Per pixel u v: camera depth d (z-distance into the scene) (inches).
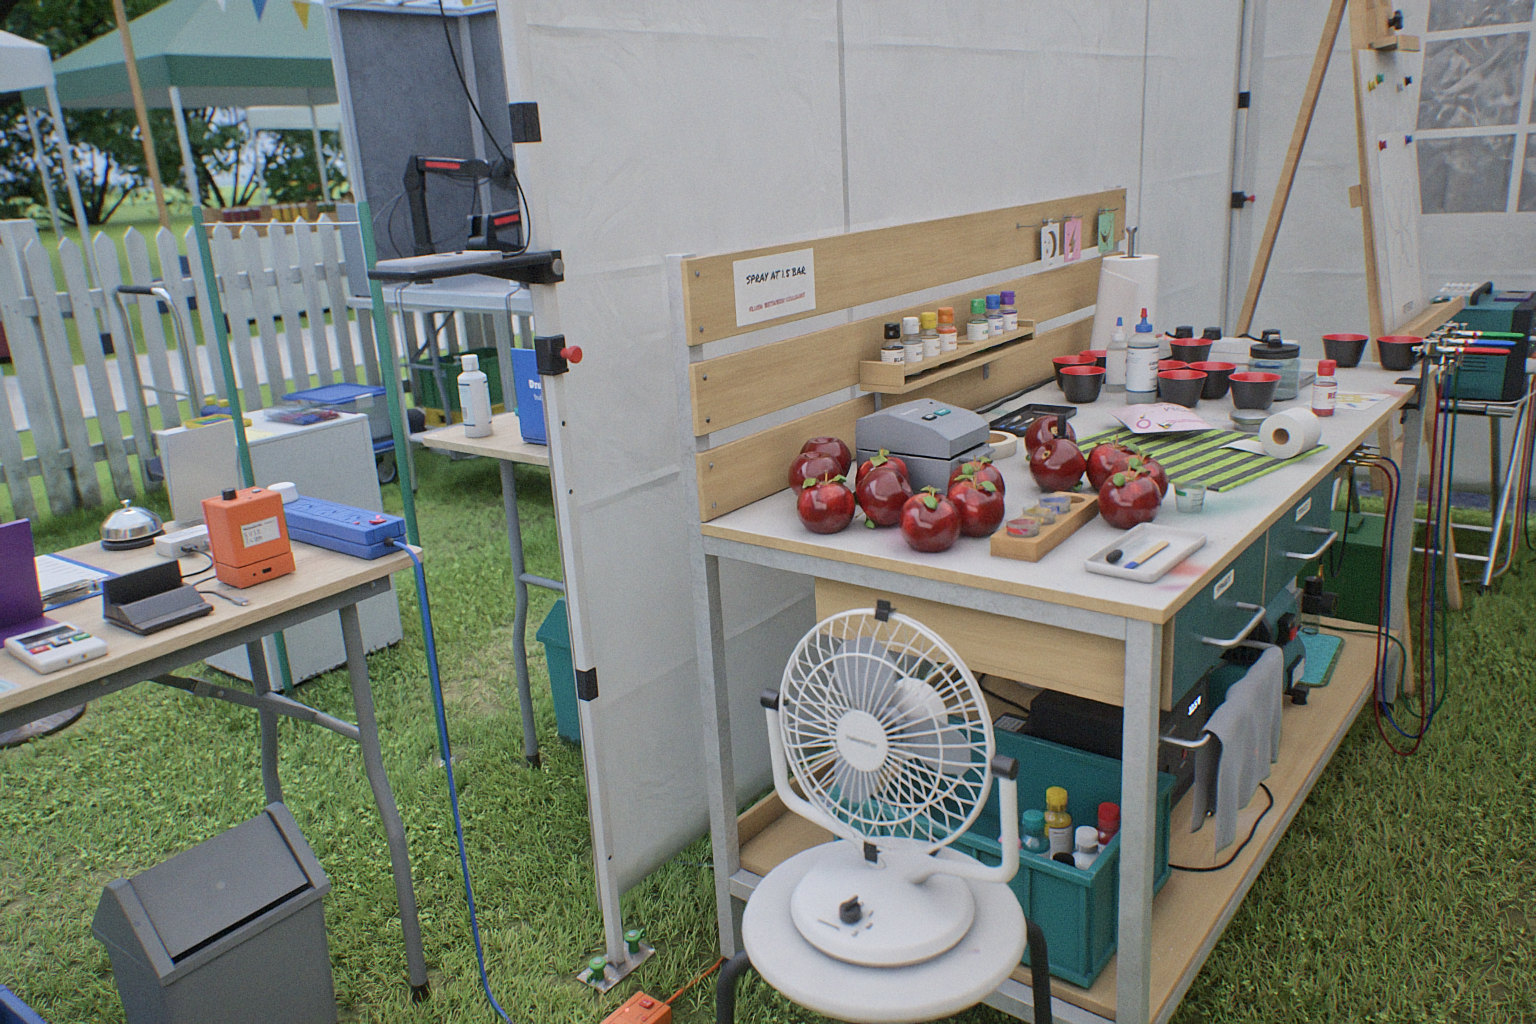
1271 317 155.50
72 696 54.23
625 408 71.45
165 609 57.90
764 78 77.56
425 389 210.78
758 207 78.82
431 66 183.02
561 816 94.10
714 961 76.32
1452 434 91.73
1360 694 90.20
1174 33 131.27
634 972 75.47
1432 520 148.52
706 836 88.75
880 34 87.20
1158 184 133.80
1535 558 132.37
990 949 48.77
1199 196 144.57
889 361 75.21
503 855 88.87
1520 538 140.27
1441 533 119.90
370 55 175.16
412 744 107.15
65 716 115.91
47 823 98.14
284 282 203.55
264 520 62.24
